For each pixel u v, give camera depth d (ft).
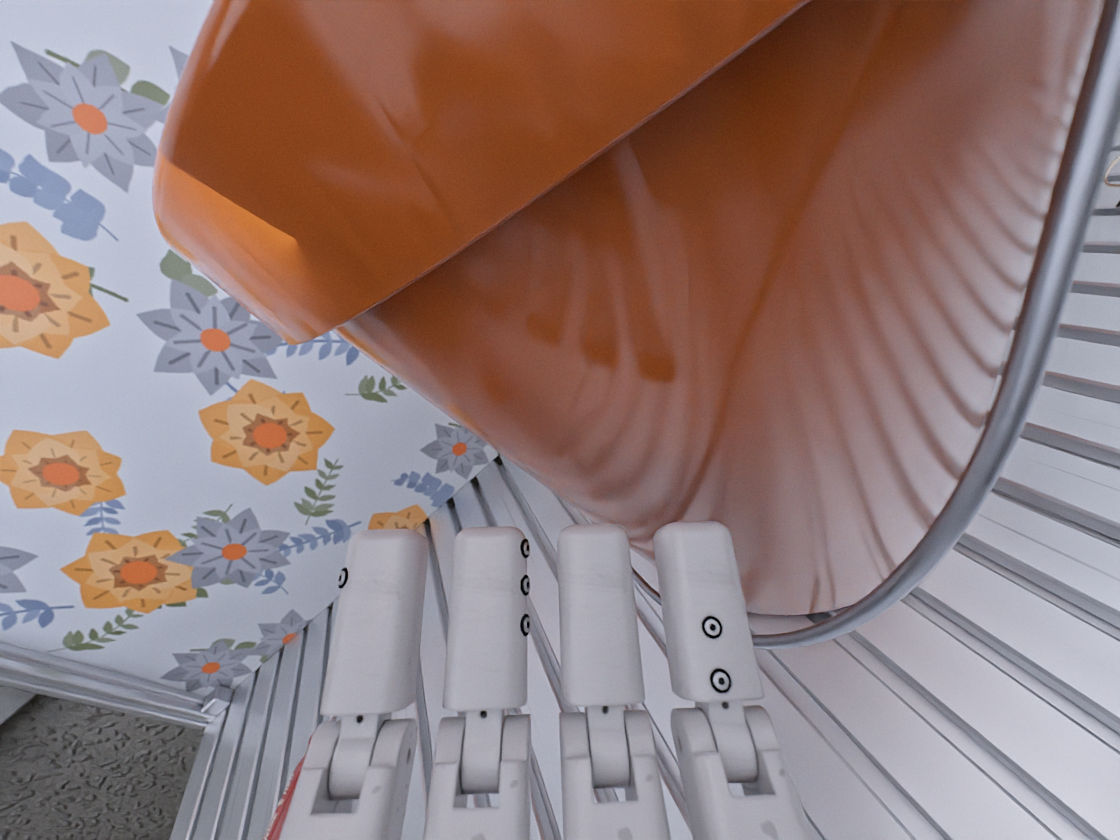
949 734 0.551
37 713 1.717
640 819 0.188
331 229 0.189
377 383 1.277
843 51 0.166
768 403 0.301
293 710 1.266
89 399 1.026
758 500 0.400
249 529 1.301
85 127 0.852
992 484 0.194
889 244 0.232
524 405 0.329
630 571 0.248
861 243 0.226
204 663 1.420
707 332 0.251
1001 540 0.618
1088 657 0.505
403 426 1.363
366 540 0.248
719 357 0.266
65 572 1.152
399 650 0.227
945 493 0.505
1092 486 0.602
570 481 0.447
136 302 0.989
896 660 0.597
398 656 0.225
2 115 0.806
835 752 0.572
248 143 0.168
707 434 0.324
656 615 0.834
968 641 0.597
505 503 1.334
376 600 0.234
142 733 1.935
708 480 0.375
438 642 1.104
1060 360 0.729
